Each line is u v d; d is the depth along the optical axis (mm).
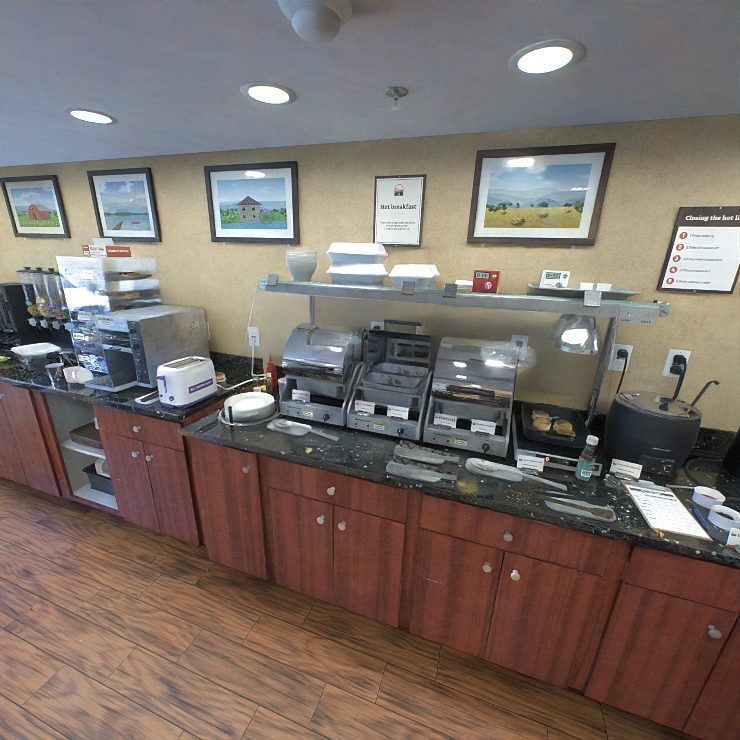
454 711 1317
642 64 918
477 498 1163
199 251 2073
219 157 1859
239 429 1555
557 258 1490
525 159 1418
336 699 1341
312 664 1453
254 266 1981
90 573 1824
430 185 1568
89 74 1067
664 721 1208
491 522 1204
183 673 1408
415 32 817
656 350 1469
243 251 1976
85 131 1603
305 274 1496
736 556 960
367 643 1538
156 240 2126
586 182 1375
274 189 1801
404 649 1519
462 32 811
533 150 1391
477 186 1490
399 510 1317
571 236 1442
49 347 2195
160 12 776
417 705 1331
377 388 1541
